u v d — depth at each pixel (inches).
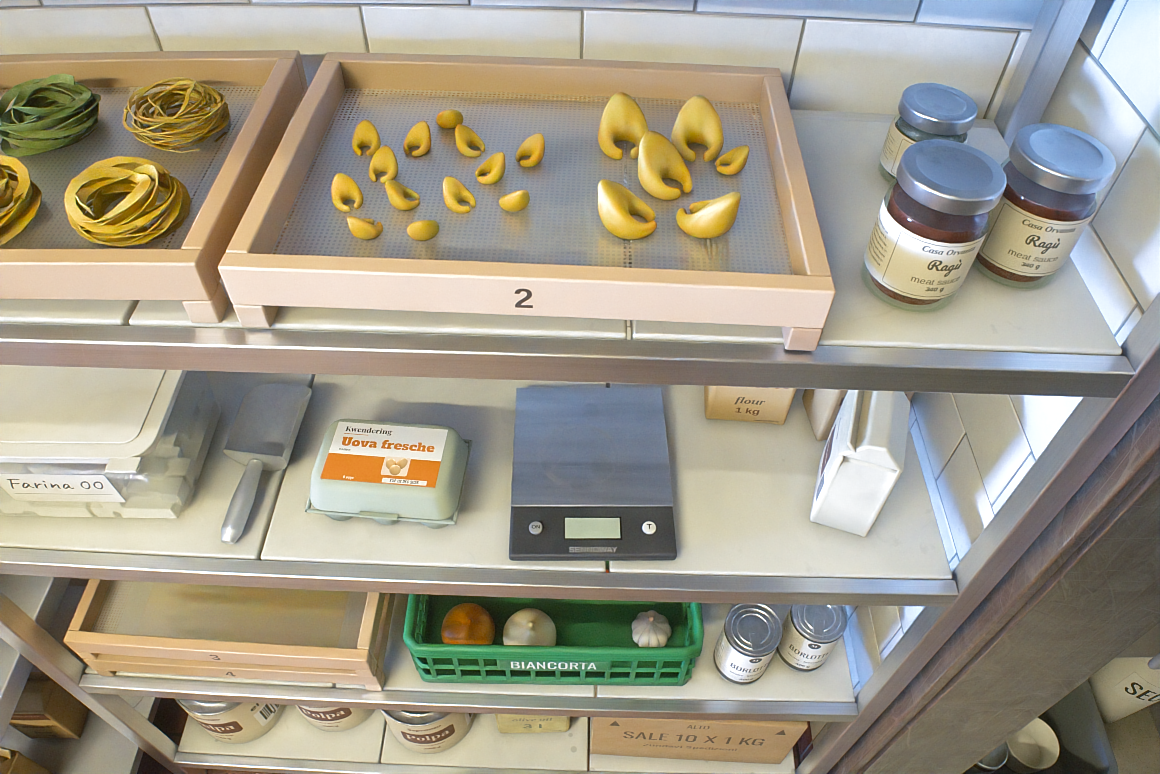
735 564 32.76
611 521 33.13
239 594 43.03
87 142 26.11
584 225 23.53
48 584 44.89
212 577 32.33
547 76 27.77
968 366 21.94
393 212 23.78
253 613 42.35
